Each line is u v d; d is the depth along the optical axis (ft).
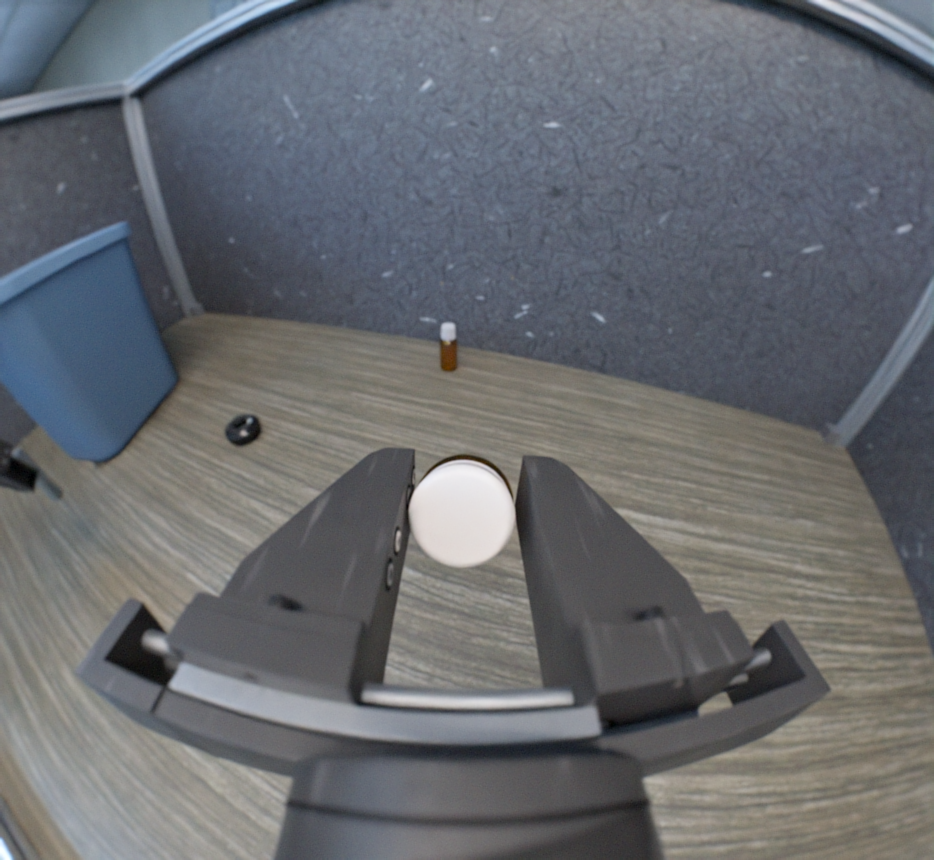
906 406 1.029
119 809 0.320
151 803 0.370
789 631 0.175
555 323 1.722
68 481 1.070
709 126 0.916
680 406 1.659
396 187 1.456
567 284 1.567
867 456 1.265
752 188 1.003
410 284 1.806
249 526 1.063
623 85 0.923
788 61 0.619
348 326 2.123
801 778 0.454
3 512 0.846
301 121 1.288
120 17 1.740
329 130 1.307
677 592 0.223
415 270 1.741
